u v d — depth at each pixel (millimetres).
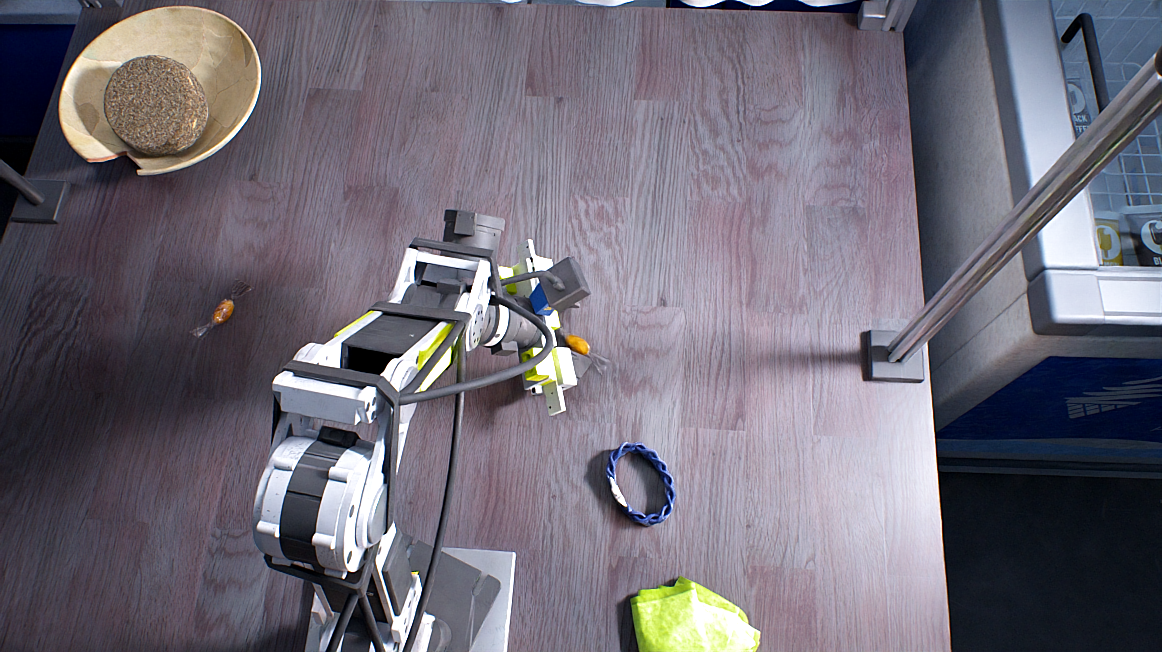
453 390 587
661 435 970
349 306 1043
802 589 905
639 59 1156
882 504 933
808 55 1147
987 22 1098
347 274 1059
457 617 889
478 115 1134
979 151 1112
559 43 1171
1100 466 1511
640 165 1097
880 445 956
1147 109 528
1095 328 930
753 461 955
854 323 1008
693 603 867
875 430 962
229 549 945
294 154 1125
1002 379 1107
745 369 994
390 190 1099
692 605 867
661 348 1007
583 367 965
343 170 1113
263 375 1016
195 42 1146
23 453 994
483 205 1086
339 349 630
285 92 1161
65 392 1019
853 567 910
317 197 1100
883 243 1044
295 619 915
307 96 1157
